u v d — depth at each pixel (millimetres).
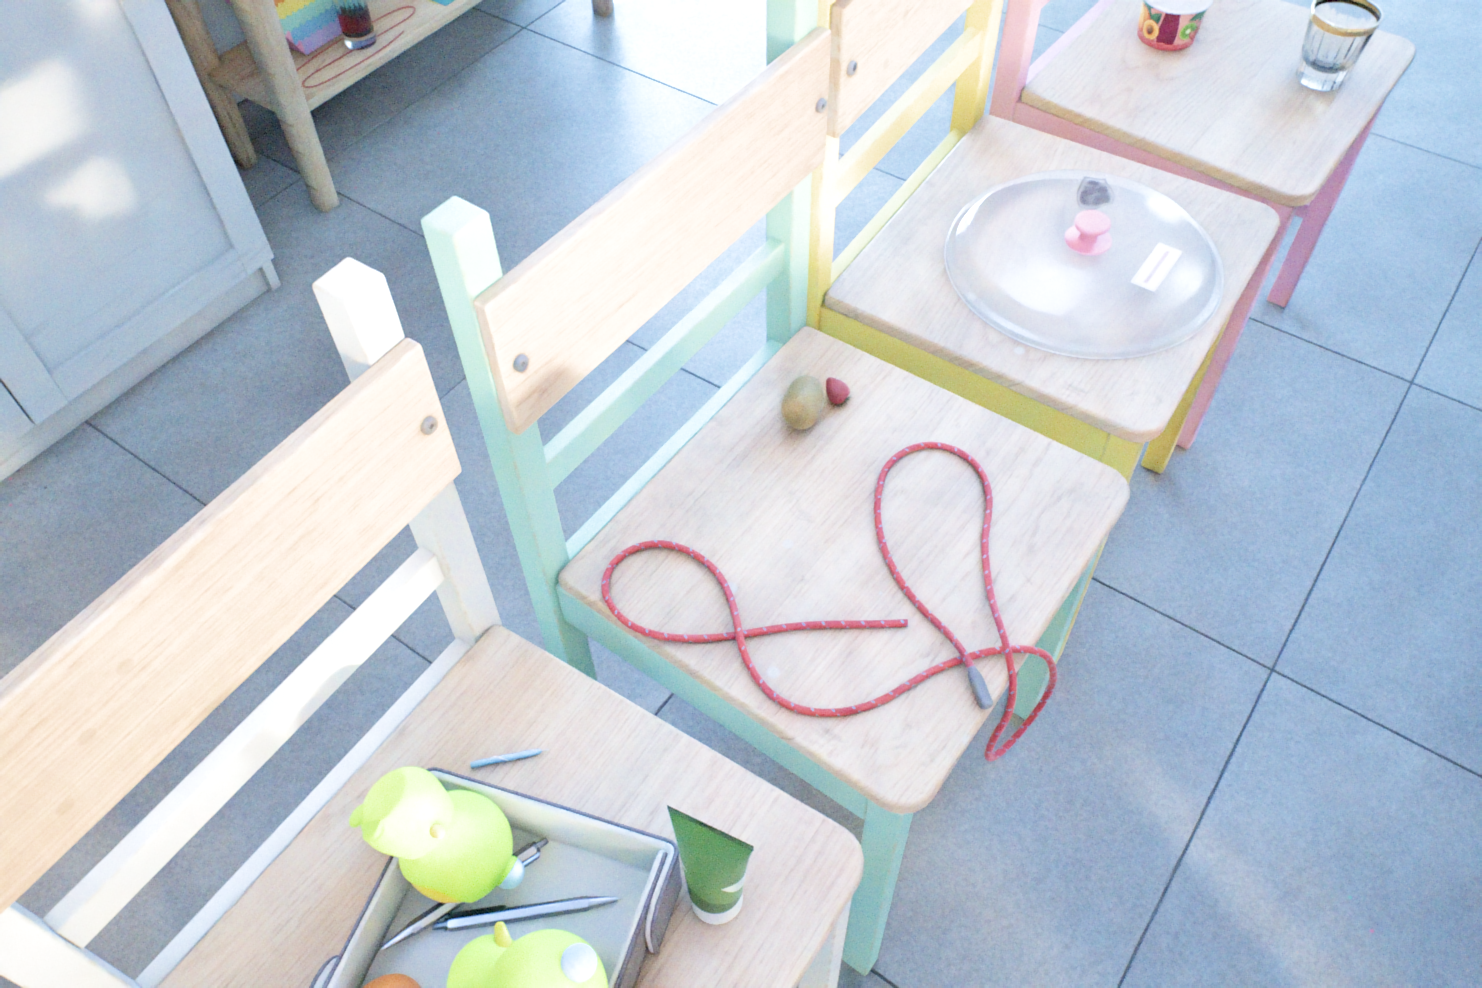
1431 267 1927
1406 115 2188
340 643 853
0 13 1393
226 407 1785
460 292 768
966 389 1223
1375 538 1592
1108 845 1334
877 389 1162
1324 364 1795
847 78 1043
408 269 1974
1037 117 1488
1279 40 1536
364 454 742
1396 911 1282
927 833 1347
